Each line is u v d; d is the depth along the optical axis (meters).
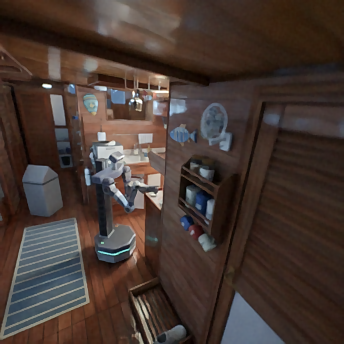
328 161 0.623
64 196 3.799
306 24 0.375
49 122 4.515
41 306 1.791
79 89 2.788
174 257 1.693
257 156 0.828
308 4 0.316
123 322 1.717
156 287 2.043
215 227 0.993
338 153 0.596
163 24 0.463
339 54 0.492
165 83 1.445
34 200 2.997
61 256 2.367
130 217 3.279
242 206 0.939
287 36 0.435
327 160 0.626
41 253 2.388
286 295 0.802
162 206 1.756
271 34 0.437
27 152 4.940
